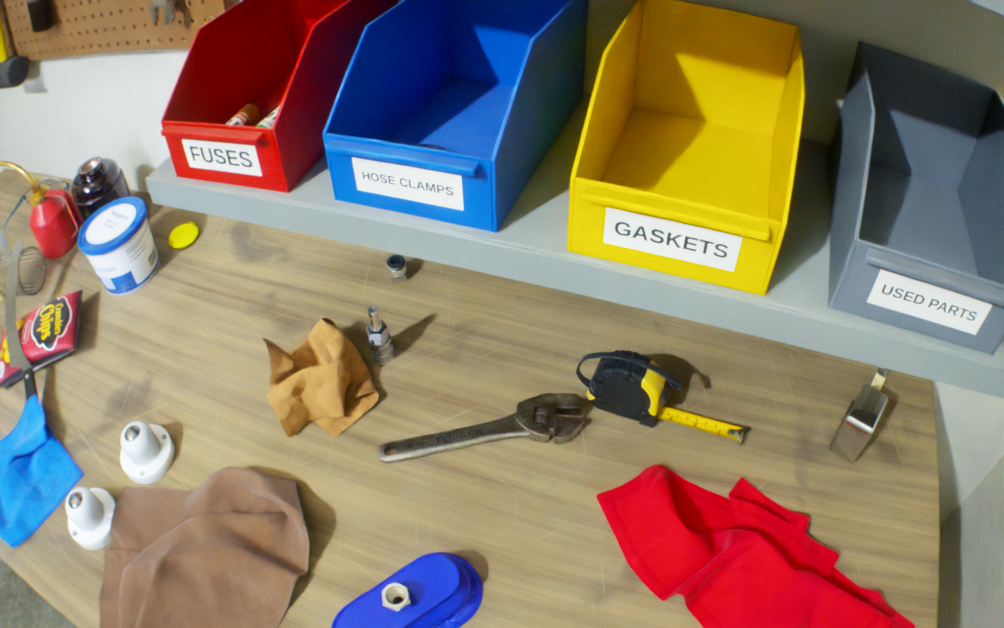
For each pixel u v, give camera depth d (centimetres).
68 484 57.5
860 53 48.7
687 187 52.9
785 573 54.0
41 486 56.6
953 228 52.0
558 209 50.8
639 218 43.7
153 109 81.0
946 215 53.3
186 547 52.9
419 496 61.6
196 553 52.4
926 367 43.9
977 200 50.4
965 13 45.9
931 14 47.3
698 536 56.9
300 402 65.0
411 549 57.8
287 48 64.5
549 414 68.5
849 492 63.1
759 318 45.6
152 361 70.5
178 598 49.9
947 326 42.2
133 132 85.6
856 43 52.1
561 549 58.7
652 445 66.6
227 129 47.9
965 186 54.1
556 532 59.8
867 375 73.6
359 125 50.8
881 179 56.2
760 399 70.9
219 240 85.8
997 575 72.8
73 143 91.7
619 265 46.8
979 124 50.8
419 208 49.1
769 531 58.6
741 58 54.8
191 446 63.1
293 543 56.7
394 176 47.5
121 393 66.9
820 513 61.5
